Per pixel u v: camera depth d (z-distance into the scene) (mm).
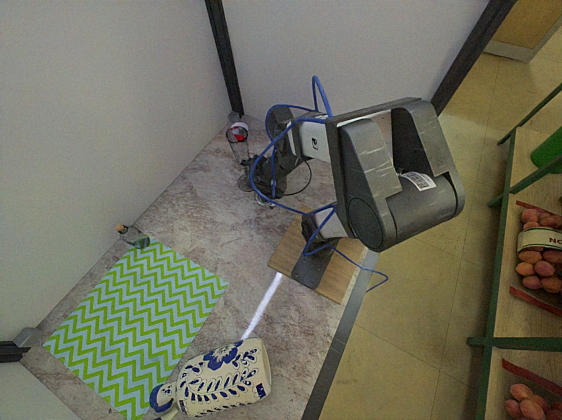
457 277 1256
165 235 626
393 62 490
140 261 589
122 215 603
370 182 197
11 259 430
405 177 222
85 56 401
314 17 495
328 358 492
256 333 513
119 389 466
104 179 521
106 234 585
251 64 664
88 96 429
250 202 671
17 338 491
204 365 409
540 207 1268
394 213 200
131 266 584
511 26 2030
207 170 728
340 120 201
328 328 516
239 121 830
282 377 475
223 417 446
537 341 797
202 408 385
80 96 419
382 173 199
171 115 606
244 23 579
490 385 904
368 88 558
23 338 490
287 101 707
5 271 430
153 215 656
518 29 2024
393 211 201
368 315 1174
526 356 947
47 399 446
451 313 1173
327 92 618
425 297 1210
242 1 540
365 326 1150
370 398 1018
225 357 413
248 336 510
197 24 563
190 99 639
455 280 1249
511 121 1807
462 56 406
